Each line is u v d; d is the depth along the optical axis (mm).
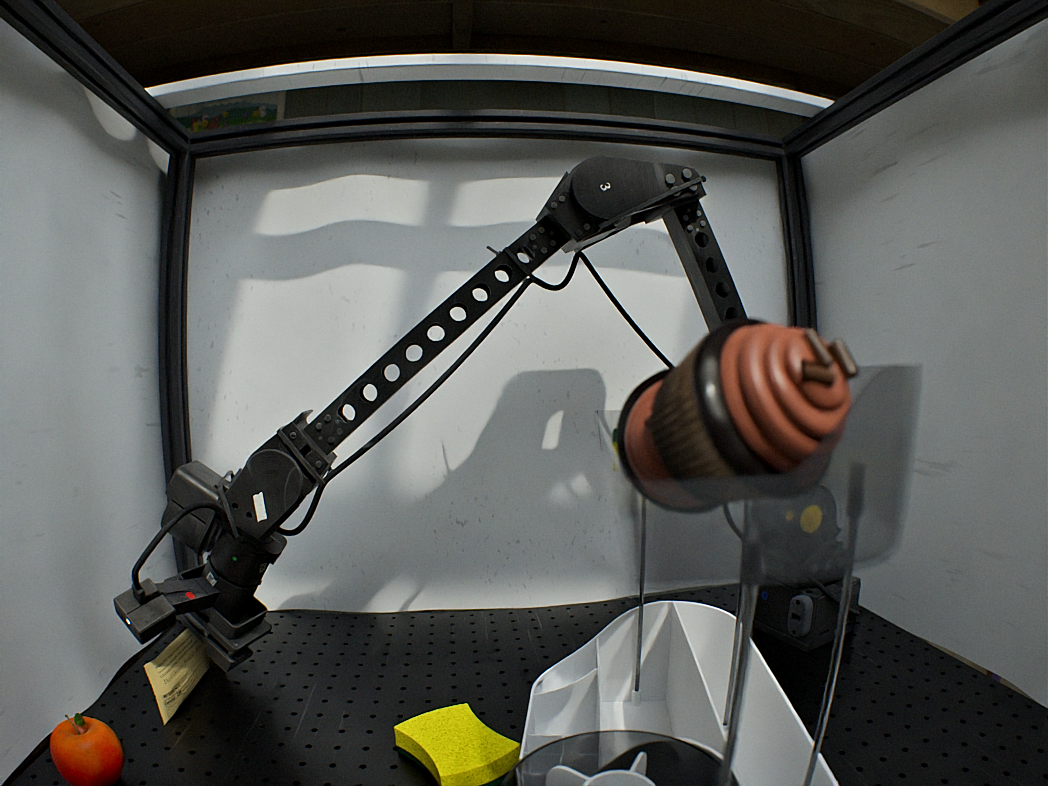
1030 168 341
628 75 572
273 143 653
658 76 571
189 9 964
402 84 1270
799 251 716
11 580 337
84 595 436
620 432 251
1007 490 401
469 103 1294
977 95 380
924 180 483
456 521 720
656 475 222
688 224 532
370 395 696
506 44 1287
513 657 585
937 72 410
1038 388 365
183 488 465
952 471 476
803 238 721
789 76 1367
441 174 703
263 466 461
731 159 739
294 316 692
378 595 709
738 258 746
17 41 298
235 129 629
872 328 616
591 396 728
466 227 710
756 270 750
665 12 1140
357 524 702
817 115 615
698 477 181
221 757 368
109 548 507
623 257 731
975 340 441
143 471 599
